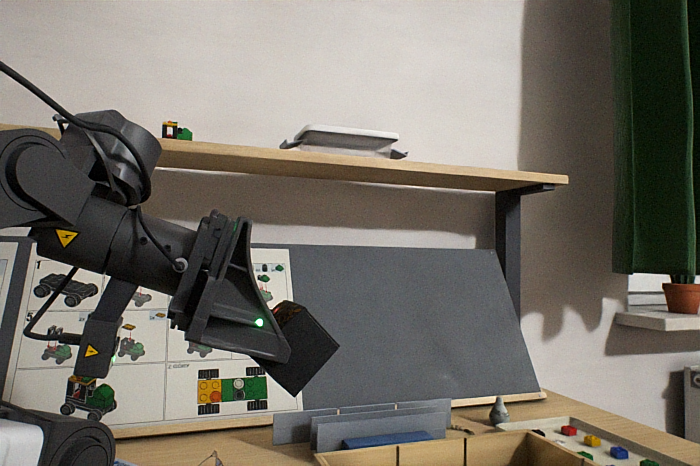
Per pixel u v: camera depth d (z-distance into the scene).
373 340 0.896
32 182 0.309
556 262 1.220
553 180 0.984
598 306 1.259
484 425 0.798
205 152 0.763
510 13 1.205
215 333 0.383
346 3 1.062
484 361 0.945
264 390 0.792
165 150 0.747
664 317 1.167
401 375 0.878
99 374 0.373
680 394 1.341
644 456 0.673
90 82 0.890
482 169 0.929
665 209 1.013
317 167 0.864
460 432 0.763
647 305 1.496
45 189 0.317
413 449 0.575
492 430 0.775
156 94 0.927
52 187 0.321
